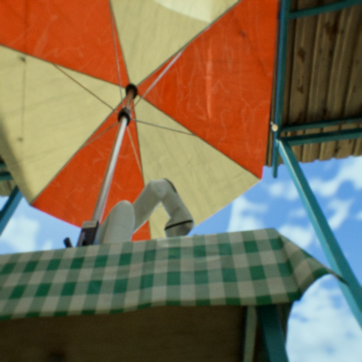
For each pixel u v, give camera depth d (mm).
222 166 2096
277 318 441
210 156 2092
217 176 2123
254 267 474
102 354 767
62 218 2260
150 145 2162
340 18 2369
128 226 802
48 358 779
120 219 799
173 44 1763
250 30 1577
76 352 762
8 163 1984
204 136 2049
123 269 510
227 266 482
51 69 1819
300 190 2162
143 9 1627
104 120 2084
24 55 1734
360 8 2345
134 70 1940
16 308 471
